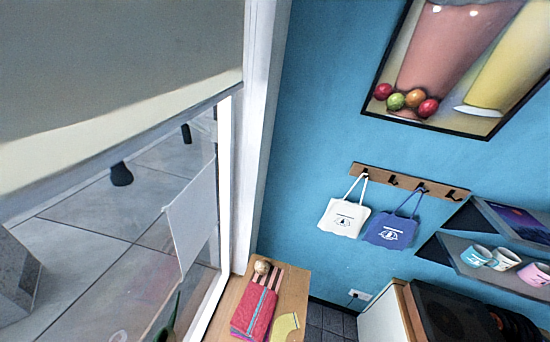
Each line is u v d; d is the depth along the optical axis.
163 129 0.405
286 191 1.389
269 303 1.174
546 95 0.831
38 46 0.222
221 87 0.610
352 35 0.848
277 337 1.073
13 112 0.217
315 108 1.044
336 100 0.999
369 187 1.223
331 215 1.341
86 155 0.287
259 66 0.760
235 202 1.196
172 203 0.636
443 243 1.204
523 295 1.039
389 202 1.247
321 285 1.915
